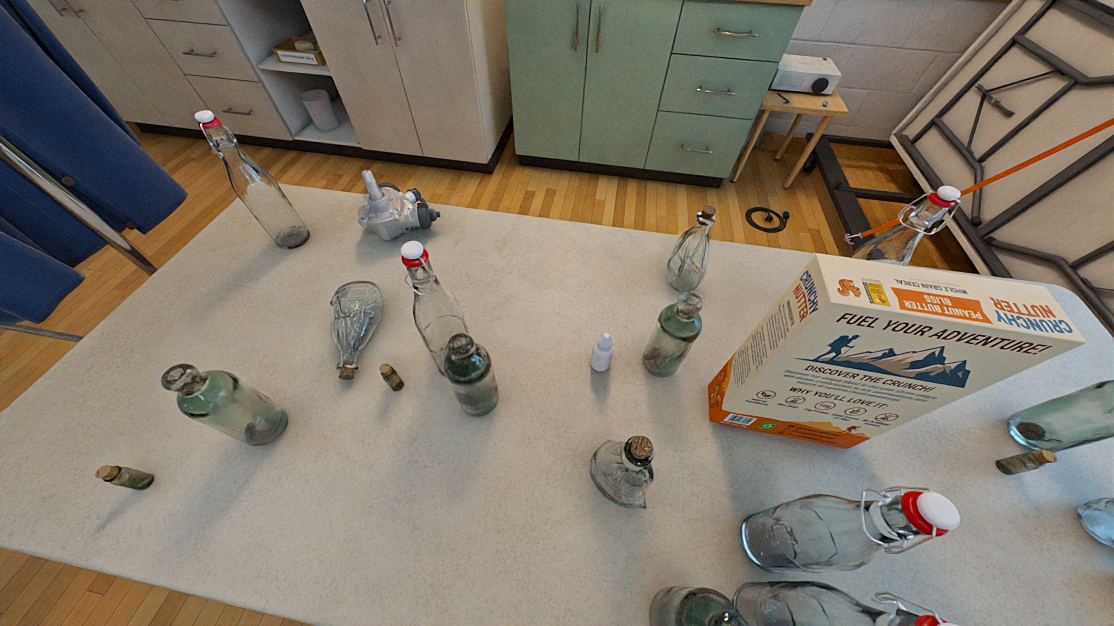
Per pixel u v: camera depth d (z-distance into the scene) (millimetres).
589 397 596
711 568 464
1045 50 1493
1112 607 447
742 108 1744
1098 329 691
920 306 327
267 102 2018
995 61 1686
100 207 791
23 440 543
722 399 537
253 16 1844
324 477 519
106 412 569
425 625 428
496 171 2228
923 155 1945
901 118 2152
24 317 680
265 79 1955
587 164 2189
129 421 562
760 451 550
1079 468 542
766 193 2140
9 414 565
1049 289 748
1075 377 631
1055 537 490
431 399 590
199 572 454
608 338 558
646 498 510
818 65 1842
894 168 2312
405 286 727
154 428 556
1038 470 540
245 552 466
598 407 586
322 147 2273
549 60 1727
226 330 660
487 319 683
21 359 1442
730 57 1595
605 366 606
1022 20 1620
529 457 540
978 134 1694
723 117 1790
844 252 1863
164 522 484
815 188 2176
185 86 2029
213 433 553
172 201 871
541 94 1854
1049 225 1369
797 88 1851
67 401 579
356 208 863
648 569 462
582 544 477
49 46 658
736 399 502
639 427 568
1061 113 1410
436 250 786
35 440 543
